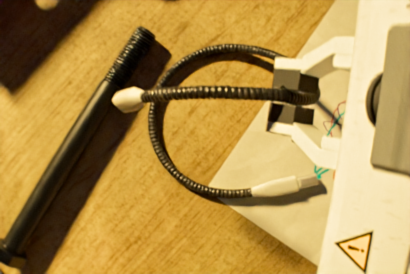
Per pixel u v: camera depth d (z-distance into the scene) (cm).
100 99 32.5
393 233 17.3
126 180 34.0
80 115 32.6
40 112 34.2
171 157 34.1
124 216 33.8
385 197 17.7
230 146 34.1
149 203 33.9
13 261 31.4
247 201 33.8
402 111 10.6
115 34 34.5
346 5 34.6
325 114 34.1
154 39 33.8
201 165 34.0
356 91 18.8
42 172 34.0
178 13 34.6
